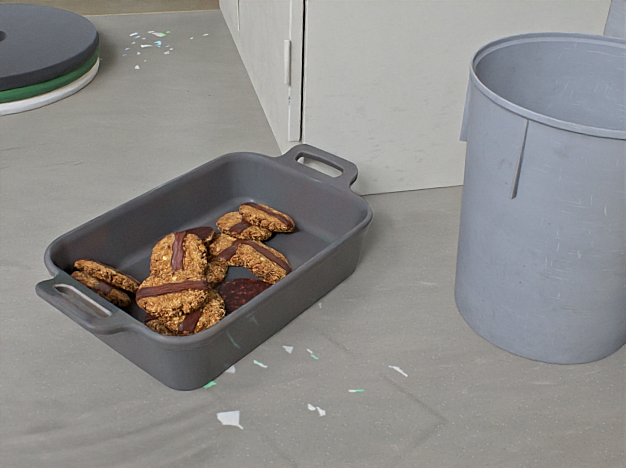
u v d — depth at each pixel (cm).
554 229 74.9
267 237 99.0
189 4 187.5
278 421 77.2
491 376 83.5
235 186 107.3
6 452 73.0
